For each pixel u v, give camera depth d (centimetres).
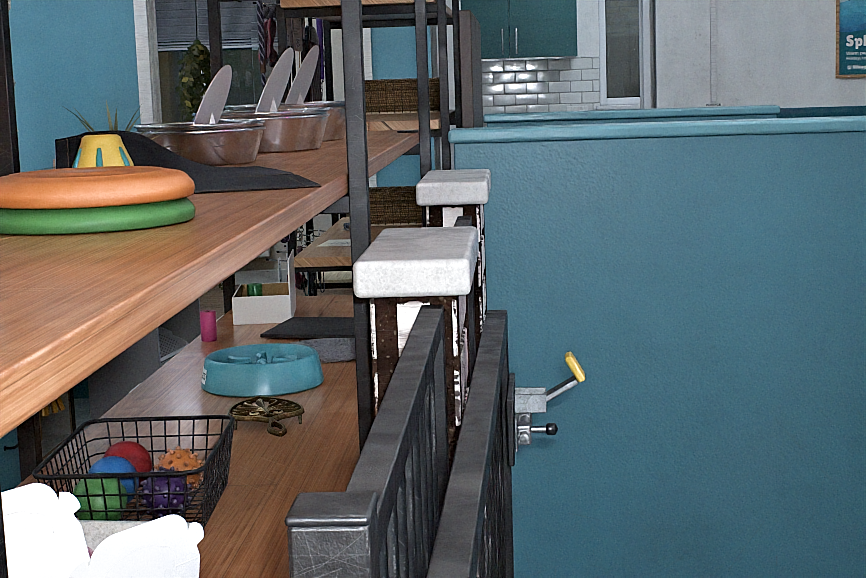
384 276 147.0
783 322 318.7
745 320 319.1
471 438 108.7
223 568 148.3
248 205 138.3
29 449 190.2
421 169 317.6
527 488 328.0
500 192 318.0
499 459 153.2
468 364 177.0
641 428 324.3
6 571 52.7
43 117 637.6
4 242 112.0
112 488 160.2
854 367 319.3
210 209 135.3
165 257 98.5
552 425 161.7
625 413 324.0
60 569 114.9
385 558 88.4
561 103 960.6
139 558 102.7
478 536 89.1
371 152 231.1
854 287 316.6
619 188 316.3
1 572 52.1
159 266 93.6
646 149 314.7
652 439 324.5
